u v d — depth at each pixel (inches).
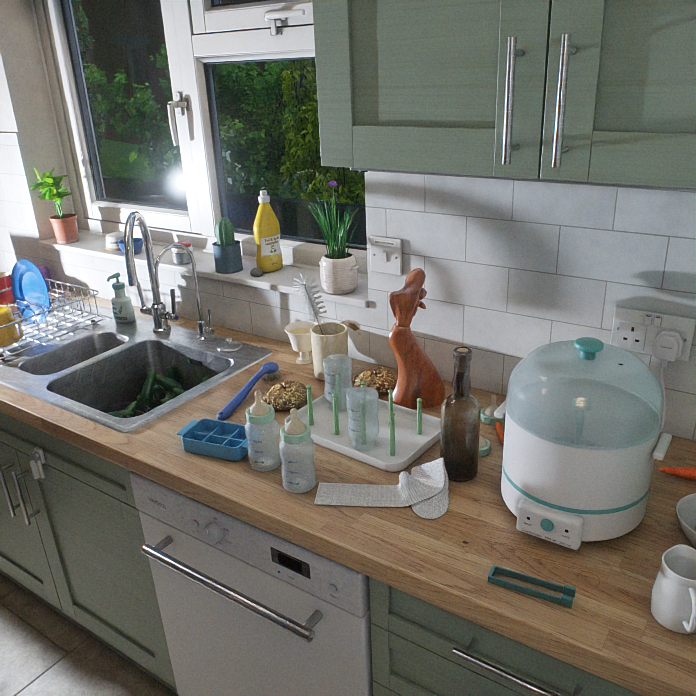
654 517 42.67
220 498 47.09
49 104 89.76
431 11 38.39
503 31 36.24
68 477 63.08
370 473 48.60
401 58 40.46
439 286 58.74
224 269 73.45
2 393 63.20
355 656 46.66
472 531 42.19
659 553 39.58
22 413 60.36
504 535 41.70
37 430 63.95
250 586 51.07
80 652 78.61
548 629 34.68
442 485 46.07
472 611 37.04
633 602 36.12
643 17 32.56
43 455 64.16
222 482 48.26
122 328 77.74
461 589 37.60
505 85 37.24
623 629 34.45
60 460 62.75
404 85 40.98
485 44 37.34
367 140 43.49
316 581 45.79
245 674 56.58
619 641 33.75
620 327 50.58
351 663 47.24
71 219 88.93
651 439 38.15
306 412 56.86
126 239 64.58
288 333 64.96
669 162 33.97
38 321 78.23
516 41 34.66
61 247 89.38
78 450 60.59
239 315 74.76
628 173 35.27
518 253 53.48
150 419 57.12
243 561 50.45
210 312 71.55
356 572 43.27
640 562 38.95
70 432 56.36
